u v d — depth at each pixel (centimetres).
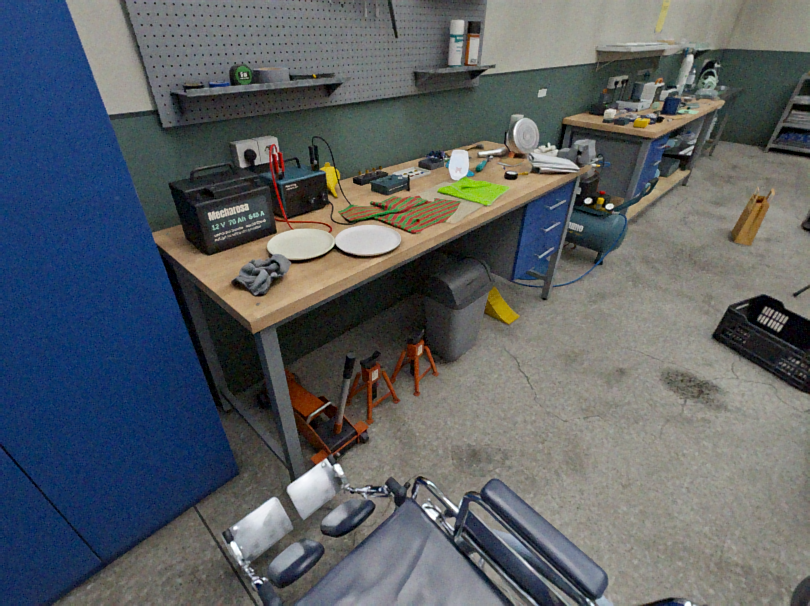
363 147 190.9
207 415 134.9
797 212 401.6
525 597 85.9
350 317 233.3
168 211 140.5
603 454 170.5
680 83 468.6
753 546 140.8
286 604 125.0
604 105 333.2
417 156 220.0
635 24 352.0
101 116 84.4
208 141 140.8
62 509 111.9
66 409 102.3
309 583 129.7
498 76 243.1
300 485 134.4
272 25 138.7
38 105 77.1
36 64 74.7
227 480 157.6
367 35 166.4
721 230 363.0
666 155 576.6
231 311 105.0
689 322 248.2
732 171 515.5
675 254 323.0
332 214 154.0
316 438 161.7
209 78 131.3
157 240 133.8
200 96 131.5
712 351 226.1
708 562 136.4
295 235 135.7
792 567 135.5
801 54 562.4
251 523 124.2
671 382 205.8
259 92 144.4
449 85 212.7
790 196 440.3
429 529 97.0
